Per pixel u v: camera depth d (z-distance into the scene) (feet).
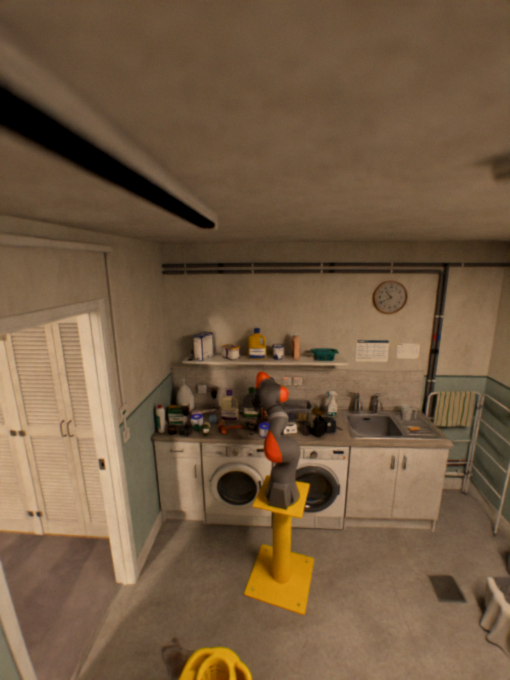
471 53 0.967
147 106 1.302
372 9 0.802
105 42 0.918
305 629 6.462
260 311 9.583
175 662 5.921
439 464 8.234
